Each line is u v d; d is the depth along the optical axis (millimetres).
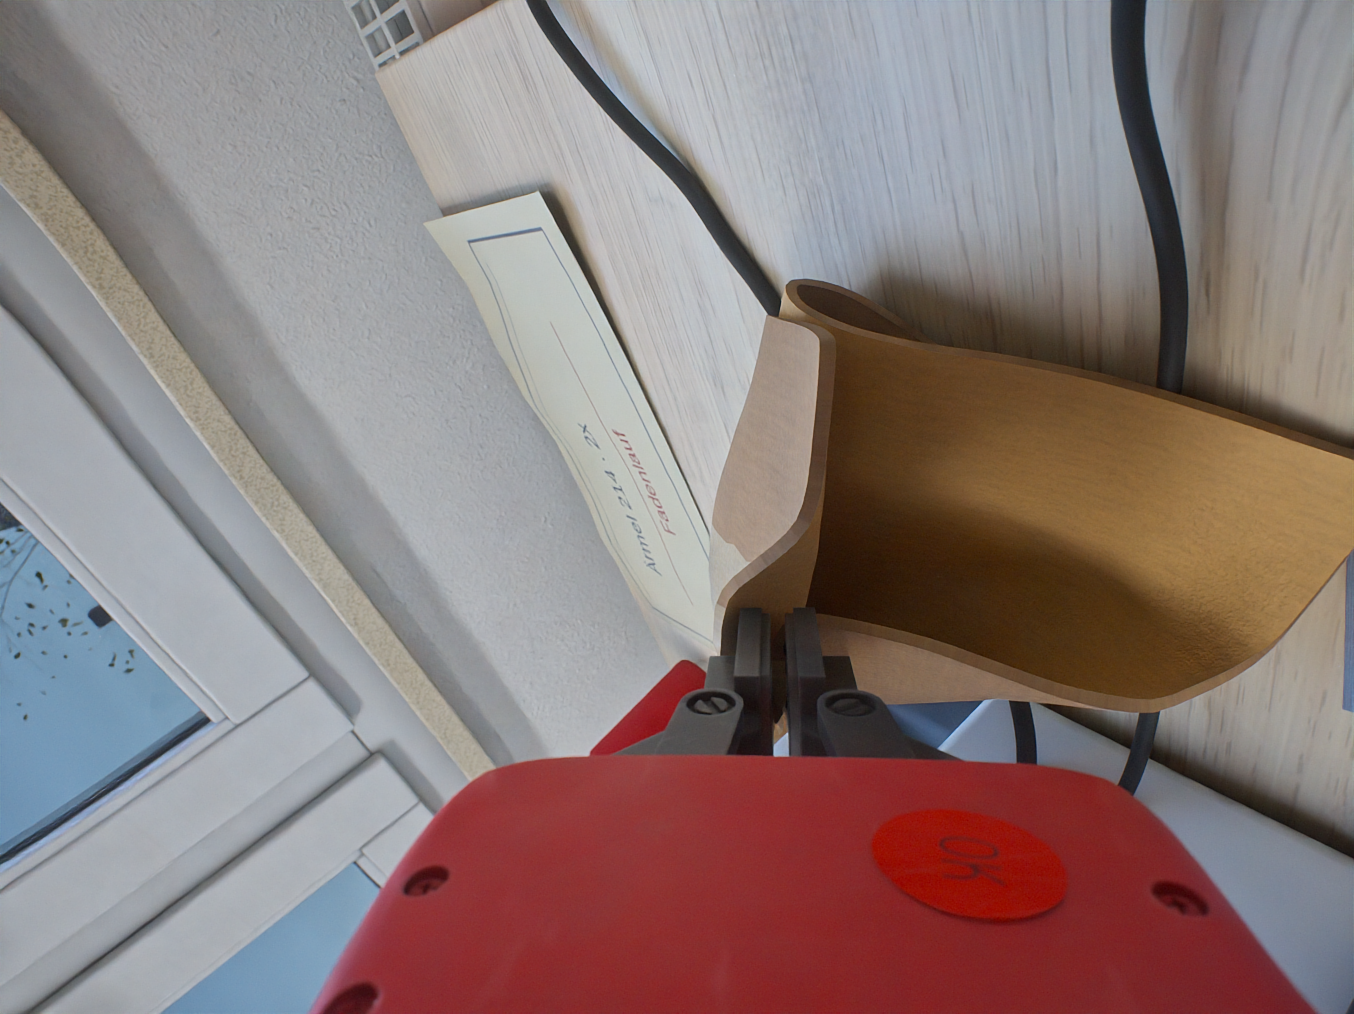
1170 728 230
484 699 718
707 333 298
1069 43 143
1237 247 141
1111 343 173
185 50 457
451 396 615
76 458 567
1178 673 175
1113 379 167
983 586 230
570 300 362
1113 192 153
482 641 698
